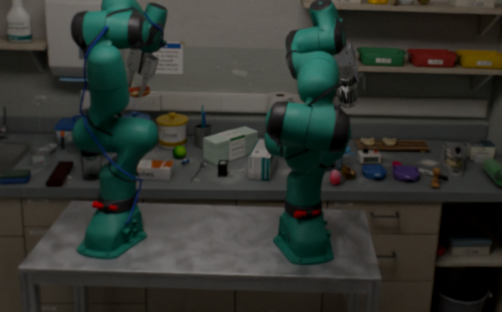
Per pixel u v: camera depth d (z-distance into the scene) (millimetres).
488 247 2471
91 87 1662
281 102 1480
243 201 2236
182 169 2367
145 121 1787
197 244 1839
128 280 1696
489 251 2506
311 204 1816
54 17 2453
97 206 1788
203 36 2644
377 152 2511
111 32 1655
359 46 2700
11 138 2614
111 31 1655
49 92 2667
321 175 1804
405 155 2613
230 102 2699
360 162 2488
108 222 1776
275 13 2637
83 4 2447
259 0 2618
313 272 1718
